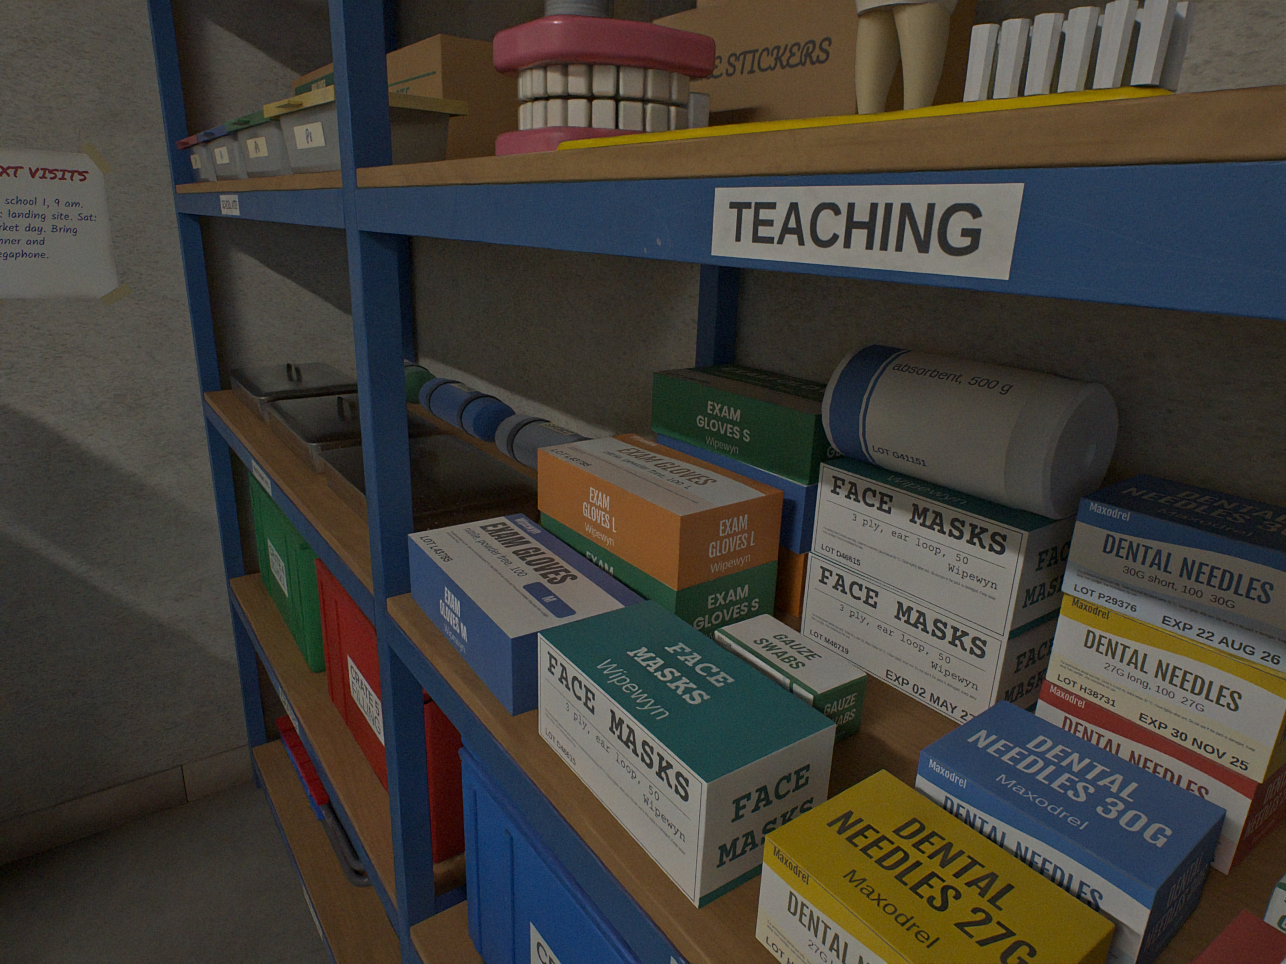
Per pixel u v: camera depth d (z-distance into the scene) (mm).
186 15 1504
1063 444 540
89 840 1769
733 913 447
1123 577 509
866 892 378
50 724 1688
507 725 604
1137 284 202
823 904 383
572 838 524
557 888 693
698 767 434
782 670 593
